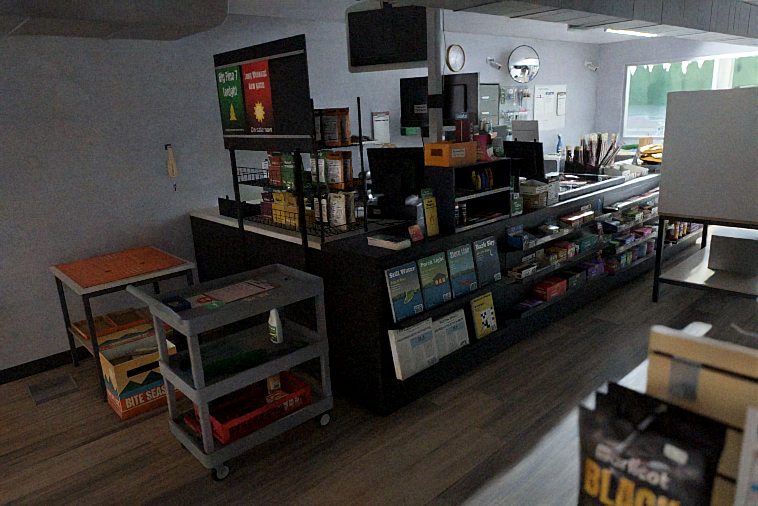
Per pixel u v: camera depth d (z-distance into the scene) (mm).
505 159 3279
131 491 2491
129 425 3030
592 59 8148
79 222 3751
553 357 3574
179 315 2422
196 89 4154
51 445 2879
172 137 4089
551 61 7406
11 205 3467
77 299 3822
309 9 4246
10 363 3605
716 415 713
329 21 4868
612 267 4323
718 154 3851
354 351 2969
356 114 5253
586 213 3900
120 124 3828
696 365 721
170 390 2671
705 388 716
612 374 3317
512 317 3498
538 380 3291
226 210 3907
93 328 3176
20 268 3556
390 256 2713
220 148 4363
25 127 3450
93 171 3759
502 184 3392
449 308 2921
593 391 3136
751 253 4235
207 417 2379
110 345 3374
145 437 2908
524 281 3398
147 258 3650
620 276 4710
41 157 3536
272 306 2512
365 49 3602
